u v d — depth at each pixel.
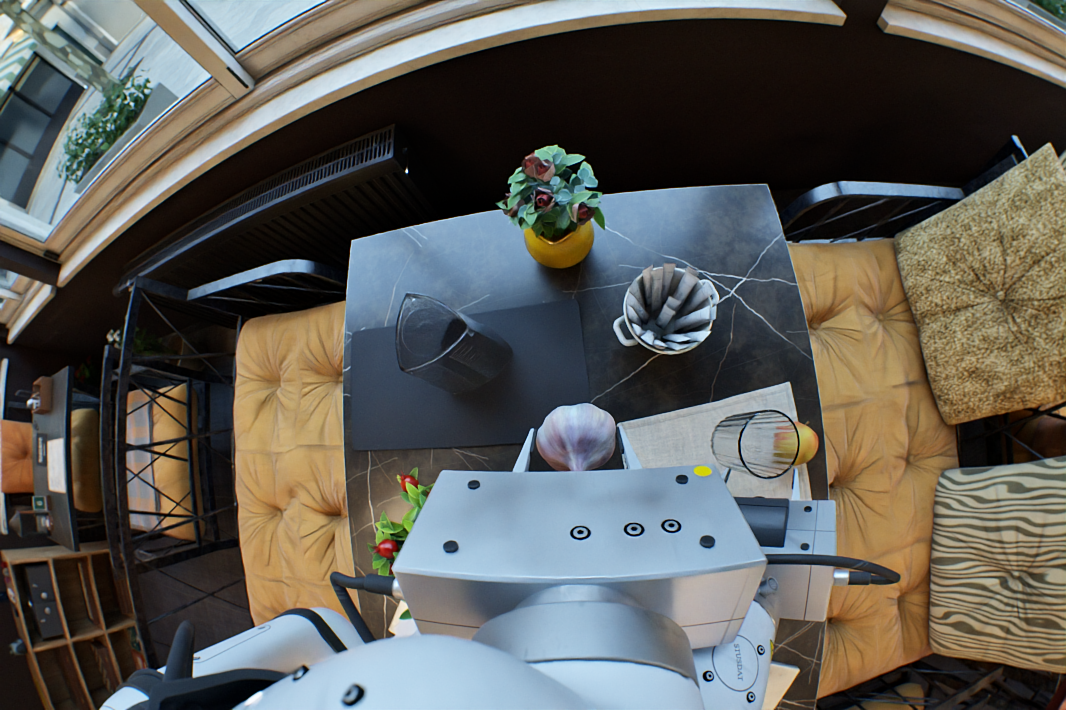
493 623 0.099
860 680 0.525
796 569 0.179
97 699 0.746
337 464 0.830
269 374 0.960
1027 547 0.324
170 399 0.952
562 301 0.566
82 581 1.065
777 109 0.826
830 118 0.841
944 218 0.561
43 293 0.827
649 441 0.508
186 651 0.061
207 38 0.453
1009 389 0.434
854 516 0.645
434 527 0.144
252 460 0.868
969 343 0.521
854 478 0.677
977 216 0.472
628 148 0.985
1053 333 0.331
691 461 0.493
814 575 0.173
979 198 0.464
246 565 0.814
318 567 0.789
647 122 0.884
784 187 1.223
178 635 0.067
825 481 0.452
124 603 1.266
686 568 0.115
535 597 0.116
